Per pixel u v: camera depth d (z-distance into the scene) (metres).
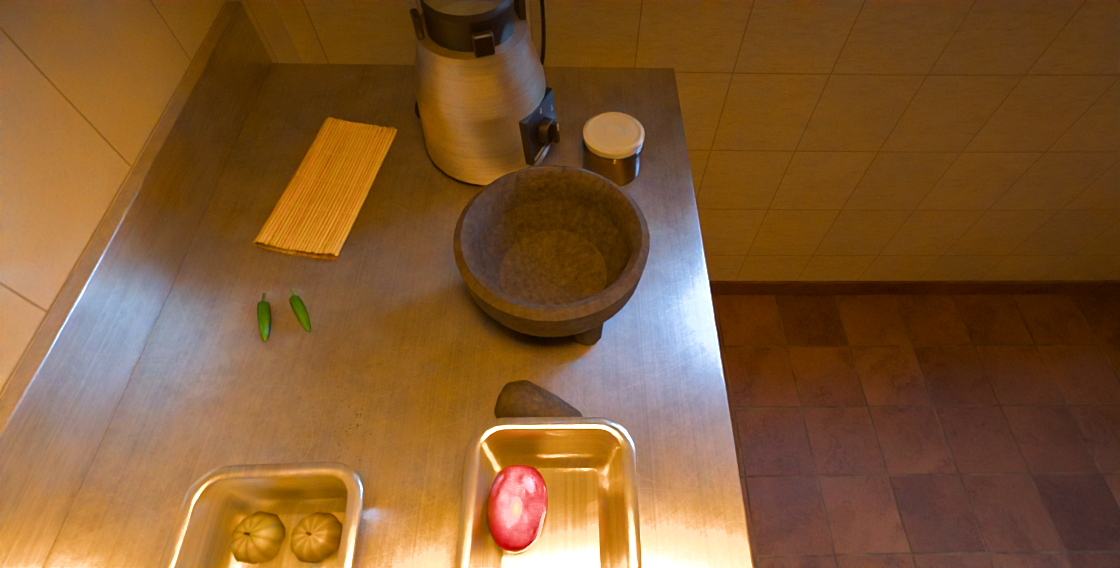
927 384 1.619
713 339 0.654
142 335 0.627
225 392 0.604
